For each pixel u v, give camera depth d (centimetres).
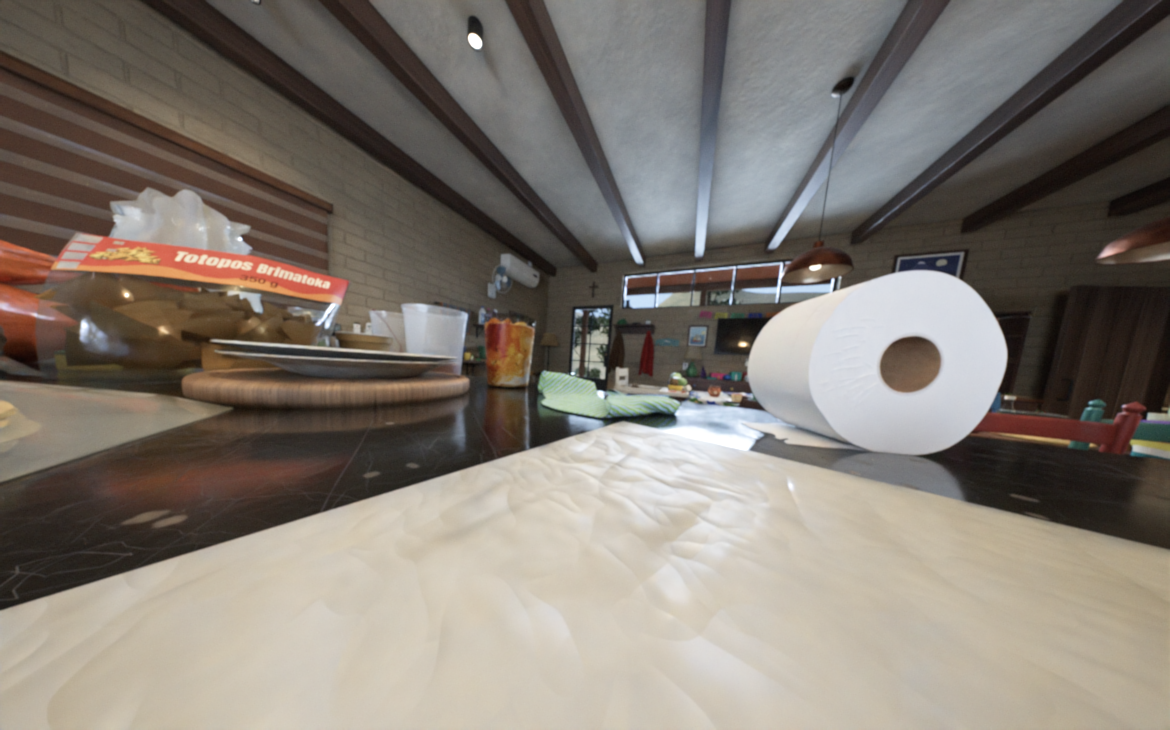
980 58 140.1
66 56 117.7
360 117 202.1
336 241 210.4
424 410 20.8
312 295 36.4
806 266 158.5
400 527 6.8
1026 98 148.6
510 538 6.7
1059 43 132.0
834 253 152.2
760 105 172.4
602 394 40.3
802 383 18.2
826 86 158.6
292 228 183.9
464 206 297.3
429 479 9.6
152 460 9.6
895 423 17.5
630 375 446.0
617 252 412.4
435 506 7.9
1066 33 128.1
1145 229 114.8
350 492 8.4
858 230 298.0
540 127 200.0
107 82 126.0
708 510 8.7
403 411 20.0
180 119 144.2
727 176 236.8
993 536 8.3
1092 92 152.2
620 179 250.0
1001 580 6.4
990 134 166.3
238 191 161.3
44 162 113.7
